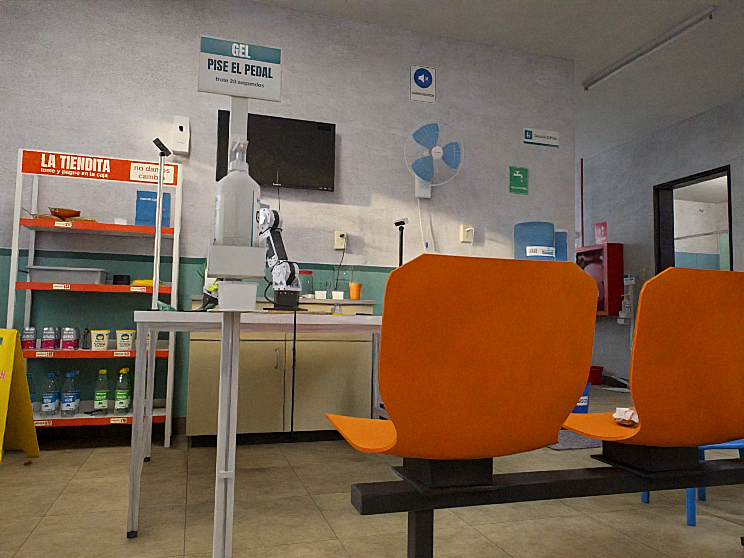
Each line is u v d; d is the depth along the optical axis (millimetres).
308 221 3633
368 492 1111
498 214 4059
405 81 3907
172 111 3425
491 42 4093
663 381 1145
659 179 5829
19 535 1771
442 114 3976
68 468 2547
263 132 3491
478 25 3862
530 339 1035
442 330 988
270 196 3569
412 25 3877
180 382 3335
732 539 1846
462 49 4060
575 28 3882
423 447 1028
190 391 2943
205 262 3310
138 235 3261
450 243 3928
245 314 1909
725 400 1186
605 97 5052
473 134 4040
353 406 3200
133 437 1780
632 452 1322
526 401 1051
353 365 3216
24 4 3220
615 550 1734
